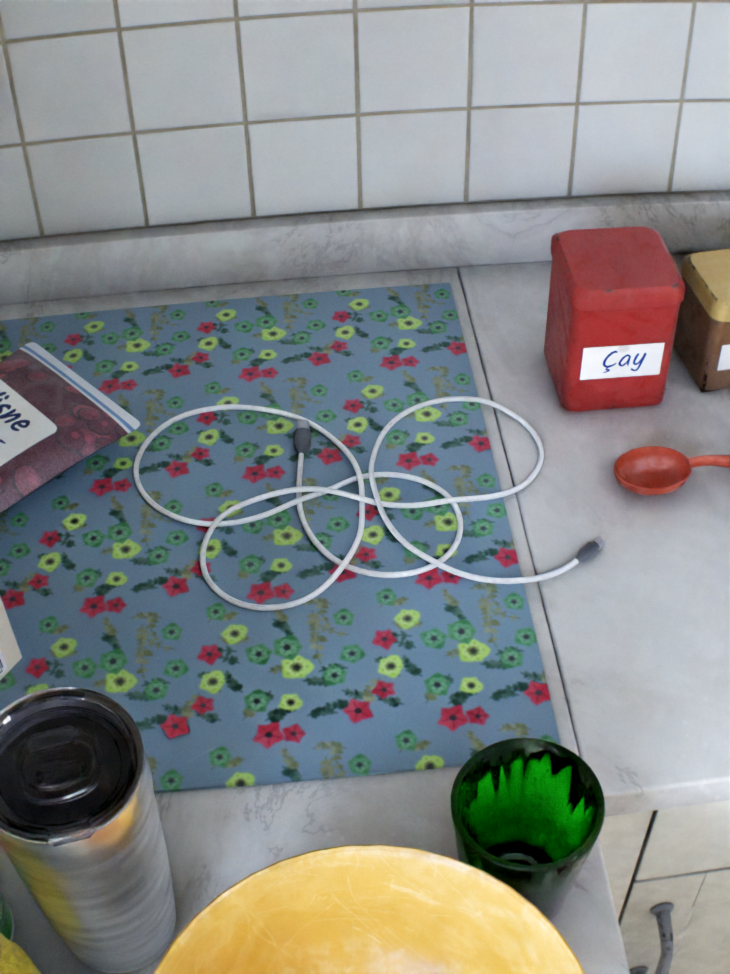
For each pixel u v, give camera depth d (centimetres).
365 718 82.3
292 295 115.5
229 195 112.5
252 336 111.2
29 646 86.9
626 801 78.8
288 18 100.9
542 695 83.3
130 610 89.1
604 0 102.3
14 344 111.4
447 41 103.8
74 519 95.6
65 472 99.4
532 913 61.4
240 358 109.1
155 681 84.6
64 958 70.4
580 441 101.3
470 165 112.8
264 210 114.0
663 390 102.9
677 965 108.2
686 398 104.9
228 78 104.2
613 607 89.0
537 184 114.9
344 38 102.7
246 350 109.9
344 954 67.5
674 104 110.0
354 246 115.9
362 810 77.7
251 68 103.8
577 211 115.5
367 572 90.8
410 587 90.3
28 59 100.7
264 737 81.3
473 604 89.0
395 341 110.3
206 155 109.3
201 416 103.8
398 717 82.3
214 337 111.3
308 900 65.5
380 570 91.5
